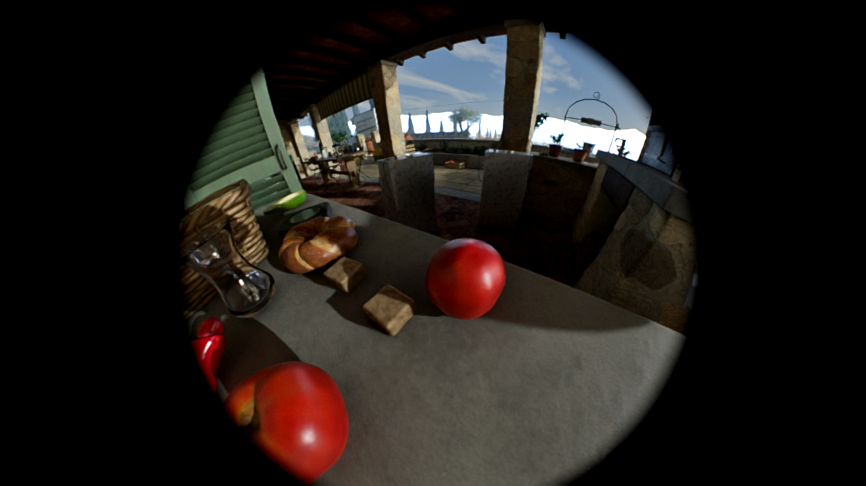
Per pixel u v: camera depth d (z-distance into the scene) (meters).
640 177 0.483
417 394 0.089
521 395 0.084
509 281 0.154
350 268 0.152
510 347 0.108
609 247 0.764
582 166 1.463
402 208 1.451
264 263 0.192
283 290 0.154
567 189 1.707
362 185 3.557
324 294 0.150
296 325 0.123
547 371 0.092
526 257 1.493
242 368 0.088
